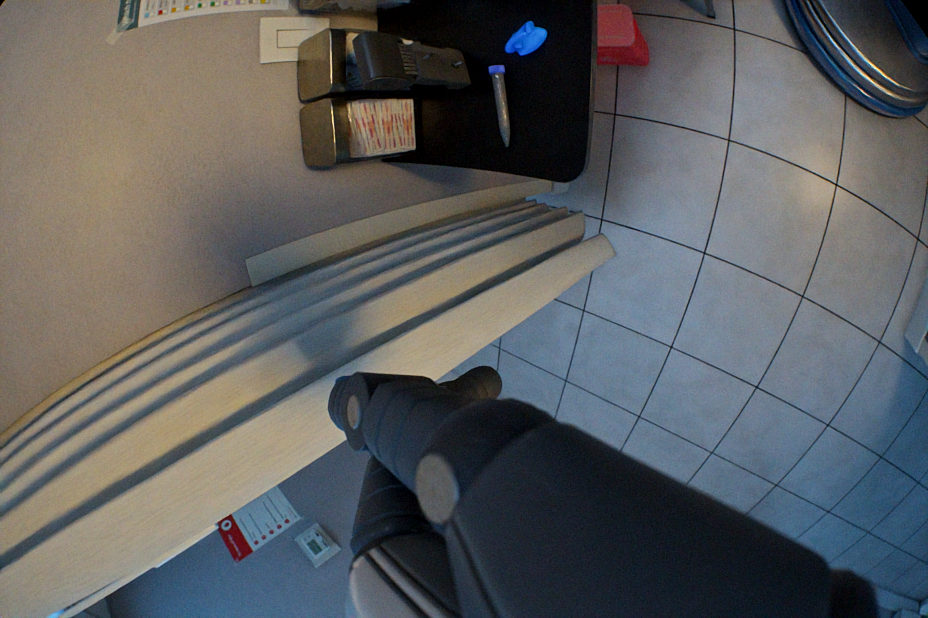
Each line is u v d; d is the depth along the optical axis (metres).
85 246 0.272
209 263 0.448
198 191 0.387
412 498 0.087
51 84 0.114
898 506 0.419
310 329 0.436
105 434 0.269
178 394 0.348
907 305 0.403
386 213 0.685
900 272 0.405
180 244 0.397
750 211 0.817
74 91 0.155
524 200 1.101
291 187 0.507
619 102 0.955
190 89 0.300
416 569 0.052
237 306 0.492
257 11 0.297
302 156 0.495
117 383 0.323
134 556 0.208
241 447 0.323
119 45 0.172
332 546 1.334
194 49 0.267
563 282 0.754
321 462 1.737
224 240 0.454
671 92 0.810
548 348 1.718
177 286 0.417
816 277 0.709
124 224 0.313
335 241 0.619
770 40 0.443
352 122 0.438
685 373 1.245
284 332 0.454
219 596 1.011
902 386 0.460
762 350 0.960
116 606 0.726
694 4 0.549
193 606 0.923
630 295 1.294
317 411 0.388
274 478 0.340
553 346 1.691
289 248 0.551
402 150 0.523
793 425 0.922
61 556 0.135
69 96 0.152
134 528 0.219
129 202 0.307
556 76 0.340
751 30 0.471
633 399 1.485
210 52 0.288
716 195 0.884
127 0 0.130
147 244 0.354
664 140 0.921
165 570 1.025
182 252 0.405
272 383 0.400
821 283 0.700
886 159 0.311
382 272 0.573
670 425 1.387
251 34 0.316
